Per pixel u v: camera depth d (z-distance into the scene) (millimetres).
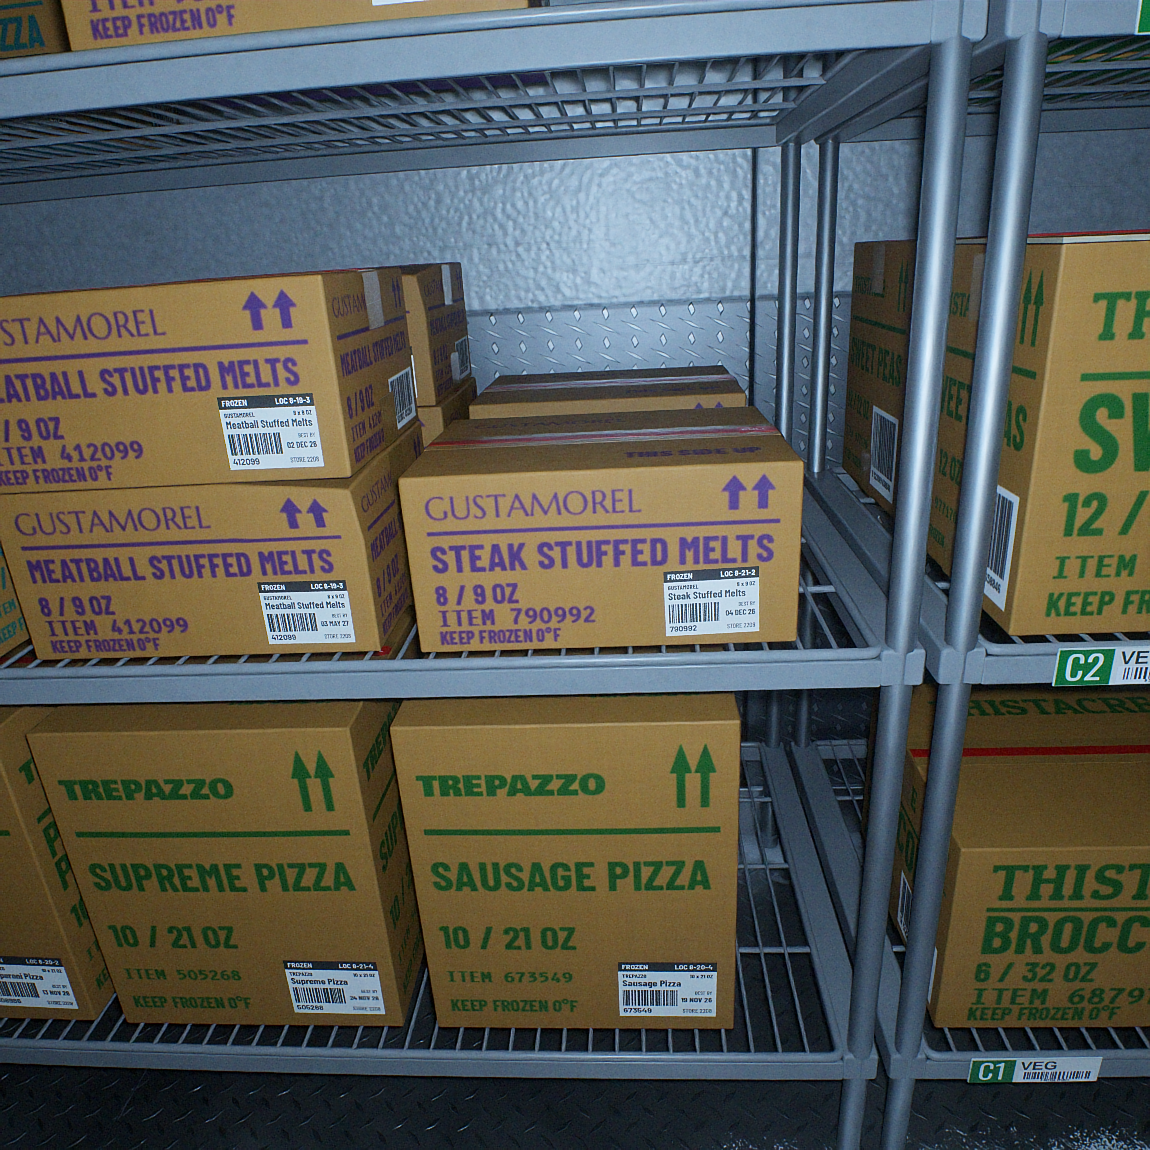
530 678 705
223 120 833
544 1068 875
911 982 807
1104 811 821
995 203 561
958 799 853
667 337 1191
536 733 761
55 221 1177
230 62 548
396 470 784
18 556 708
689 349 1195
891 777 720
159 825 821
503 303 1186
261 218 1162
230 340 629
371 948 868
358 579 700
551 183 1126
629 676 699
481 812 796
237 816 812
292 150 1079
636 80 1075
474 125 948
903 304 912
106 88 558
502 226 1149
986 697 1036
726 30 527
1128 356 599
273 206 1155
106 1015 1184
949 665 679
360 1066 890
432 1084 1061
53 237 1185
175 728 786
